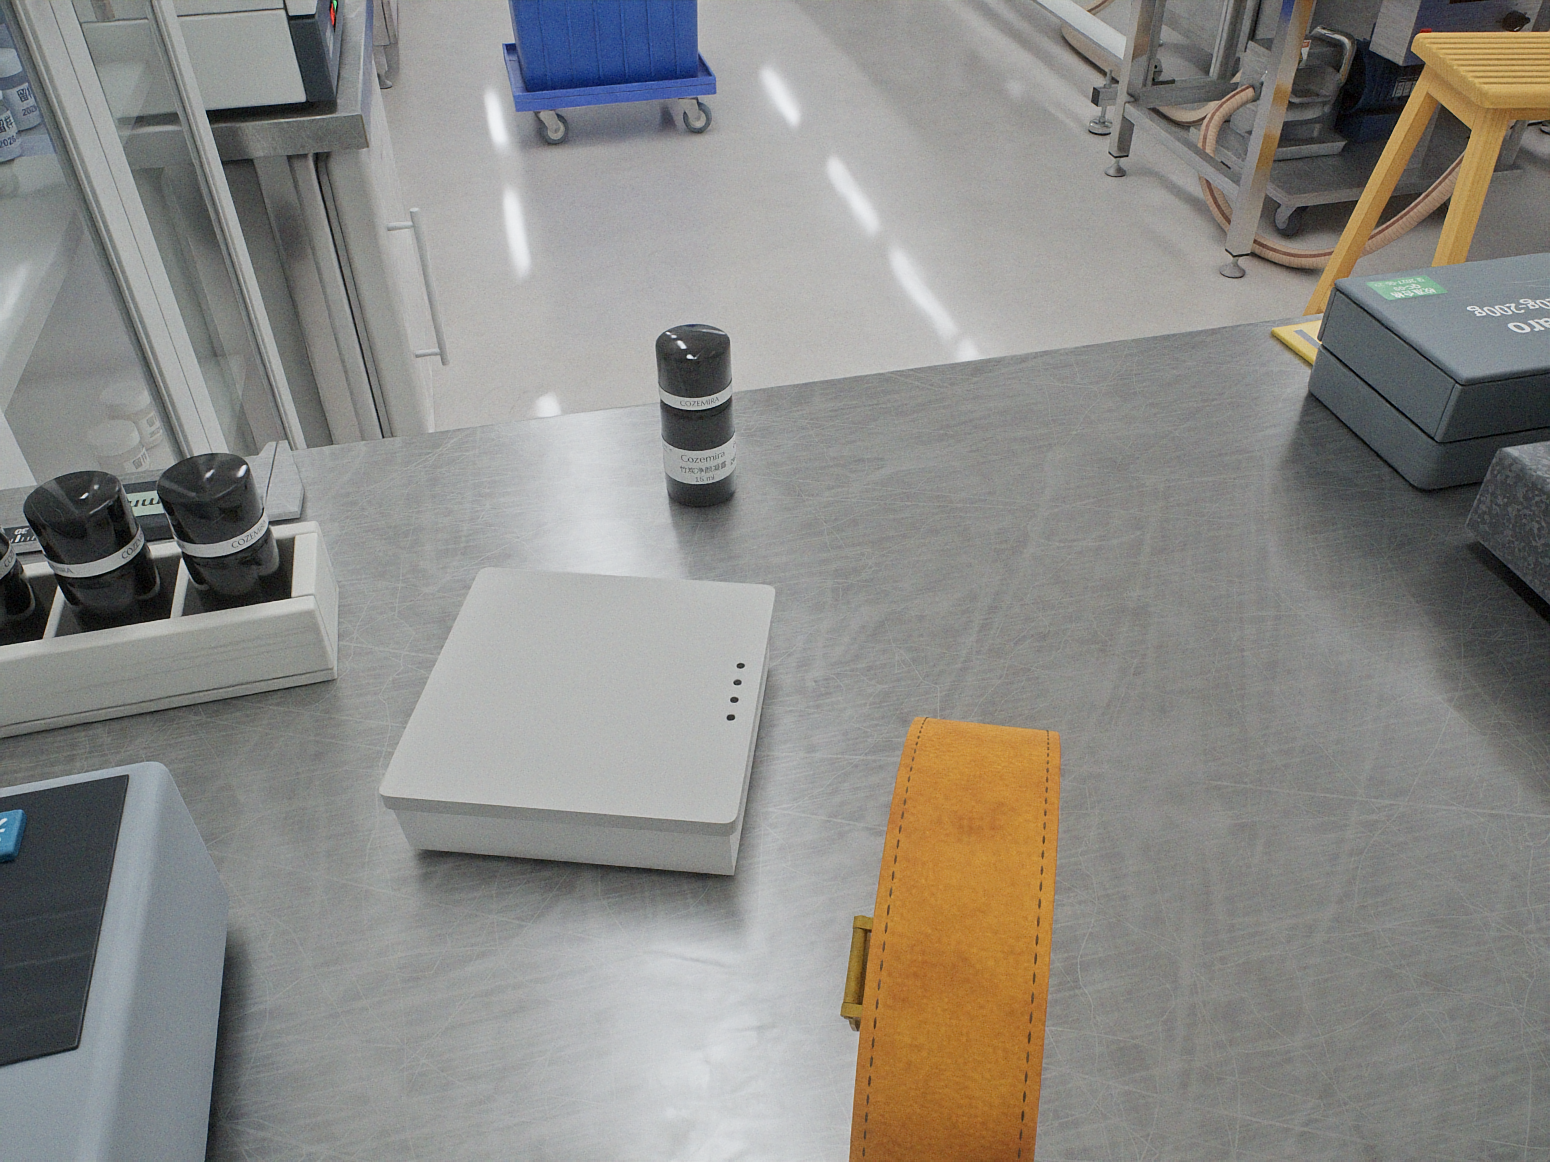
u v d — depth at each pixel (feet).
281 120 4.480
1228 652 1.469
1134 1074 1.065
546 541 1.646
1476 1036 1.089
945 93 11.204
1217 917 1.186
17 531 1.650
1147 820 1.277
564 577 1.417
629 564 1.607
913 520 1.673
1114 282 8.304
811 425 1.857
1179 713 1.393
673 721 1.241
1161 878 1.221
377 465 1.786
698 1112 1.043
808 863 1.239
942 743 0.849
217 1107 1.050
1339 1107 1.041
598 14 9.705
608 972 1.146
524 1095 1.056
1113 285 8.270
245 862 1.246
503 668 1.303
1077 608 1.532
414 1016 1.113
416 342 5.753
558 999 1.125
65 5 2.904
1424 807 1.286
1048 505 1.697
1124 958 1.152
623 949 1.165
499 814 1.169
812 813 1.288
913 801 0.793
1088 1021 1.104
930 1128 0.712
